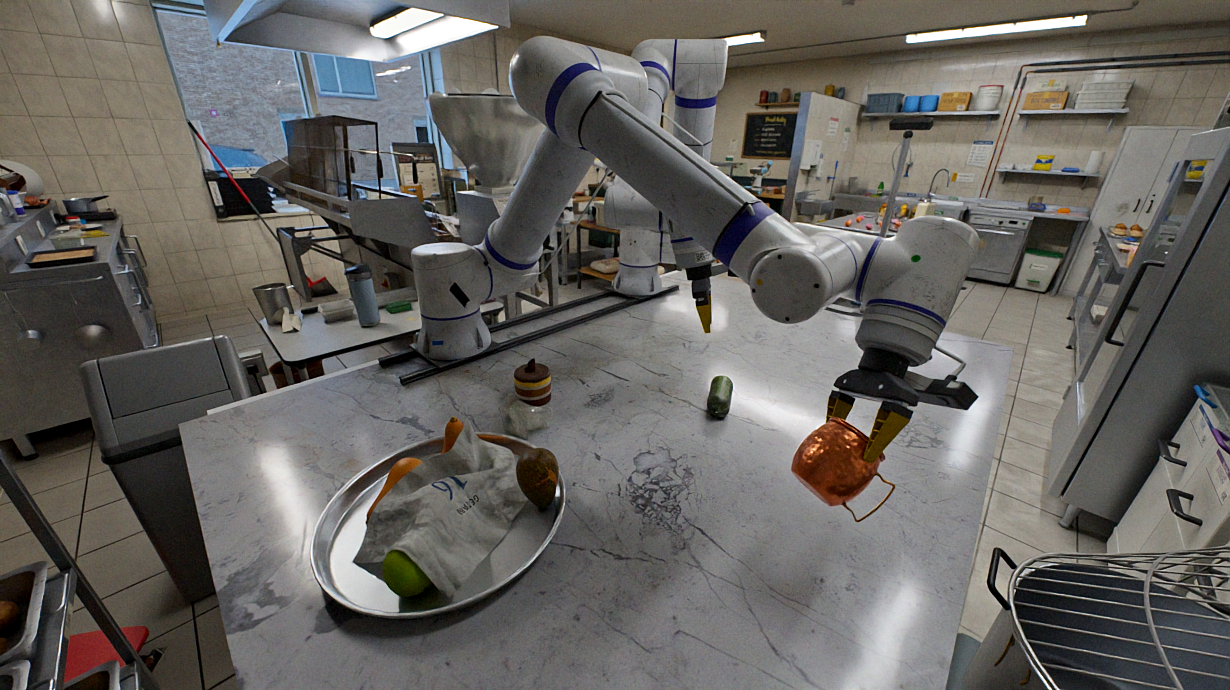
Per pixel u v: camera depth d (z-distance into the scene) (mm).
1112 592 820
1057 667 623
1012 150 5280
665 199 635
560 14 4648
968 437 949
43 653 797
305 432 910
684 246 913
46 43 2827
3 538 1644
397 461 814
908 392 540
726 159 6200
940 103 5430
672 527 706
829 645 540
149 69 3186
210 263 3756
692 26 4978
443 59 4605
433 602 579
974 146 5513
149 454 1245
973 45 5268
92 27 2943
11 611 830
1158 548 1237
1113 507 1673
